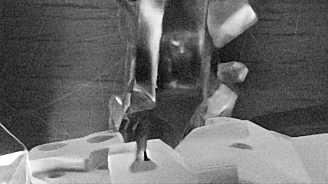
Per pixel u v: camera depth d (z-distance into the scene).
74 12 0.311
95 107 0.308
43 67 0.310
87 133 0.307
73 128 0.307
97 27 0.310
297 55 0.307
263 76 0.307
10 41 0.311
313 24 0.308
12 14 0.312
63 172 0.170
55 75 0.309
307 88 0.306
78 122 0.307
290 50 0.308
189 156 0.161
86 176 0.158
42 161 0.171
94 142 0.182
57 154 0.172
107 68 0.309
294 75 0.307
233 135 0.170
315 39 0.308
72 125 0.307
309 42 0.308
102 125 0.307
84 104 0.308
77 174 0.159
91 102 0.308
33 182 0.171
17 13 0.312
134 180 0.156
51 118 0.308
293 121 0.199
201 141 0.169
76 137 0.307
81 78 0.309
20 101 0.309
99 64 0.309
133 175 0.156
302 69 0.307
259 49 0.308
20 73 0.310
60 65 0.309
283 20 0.309
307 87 0.306
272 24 0.309
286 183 0.157
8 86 0.309
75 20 0.311
